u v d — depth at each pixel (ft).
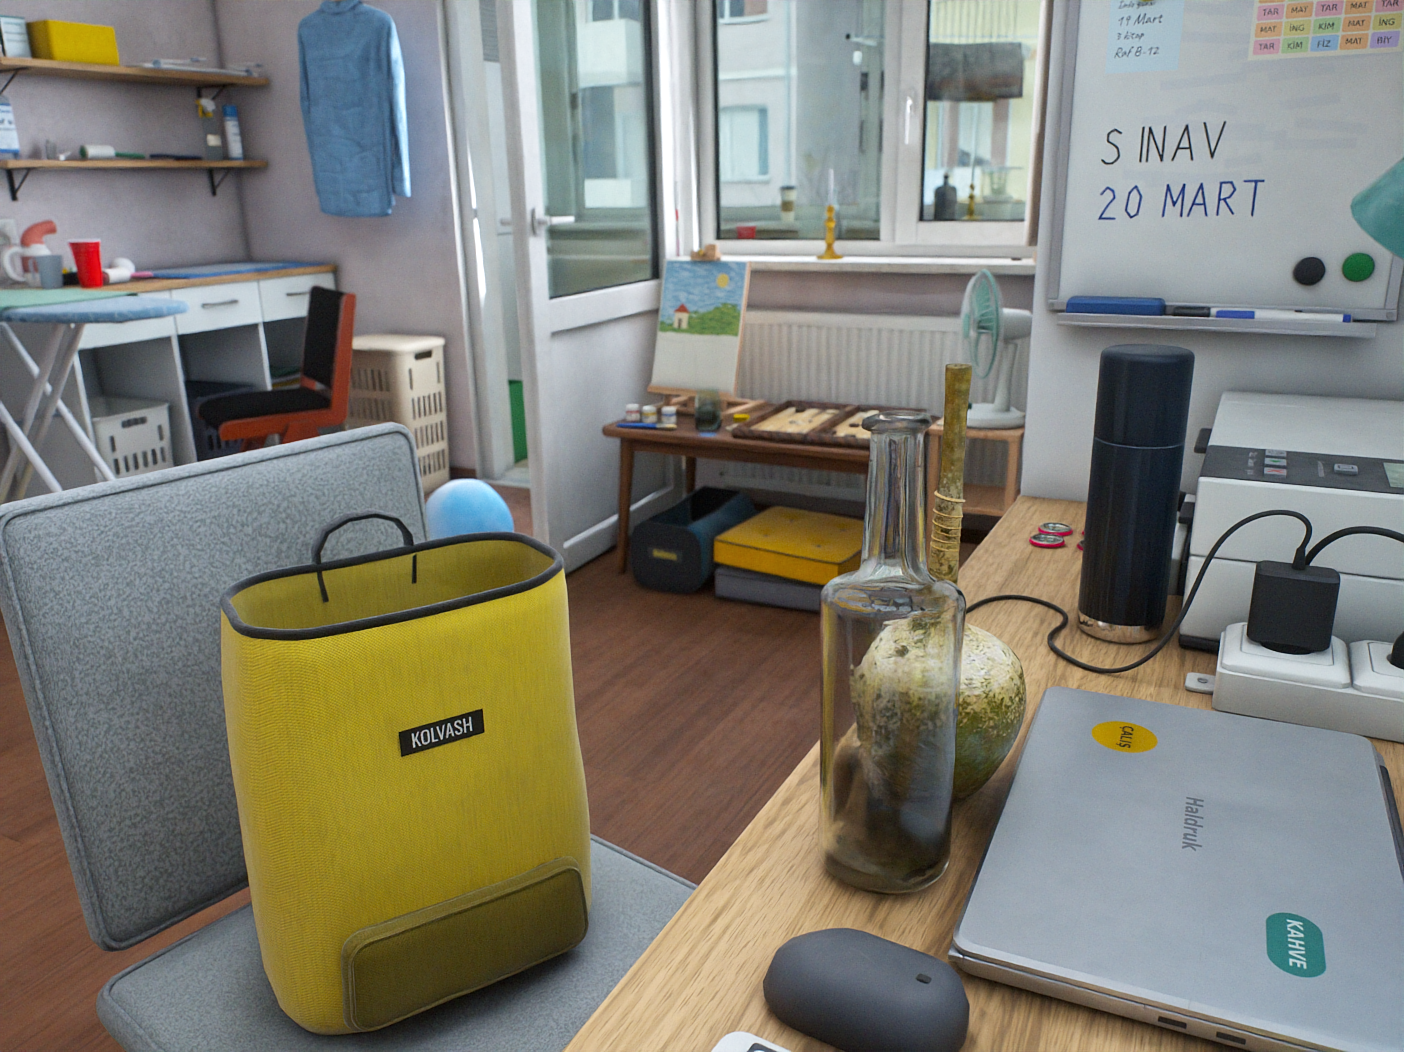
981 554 3.830
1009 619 3.262
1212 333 4.032
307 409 11.854
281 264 14.170
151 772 3.272
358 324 14.645
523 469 15.003
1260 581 2.631
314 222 14.493
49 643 3.027
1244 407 3.718
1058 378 4.334
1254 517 2.632
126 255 13.583
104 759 3.167
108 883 3.223
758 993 1.781
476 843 2.976
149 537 3.204
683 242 12.230
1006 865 1.978
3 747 7.734
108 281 11.954
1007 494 9.687
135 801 3.246
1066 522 4.160
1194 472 4.199
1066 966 1.720
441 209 13.475
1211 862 1.970
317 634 2.626
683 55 11.605
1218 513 2.870
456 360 14.043
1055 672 2.907
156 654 3.242
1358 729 2.533
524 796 3.032
